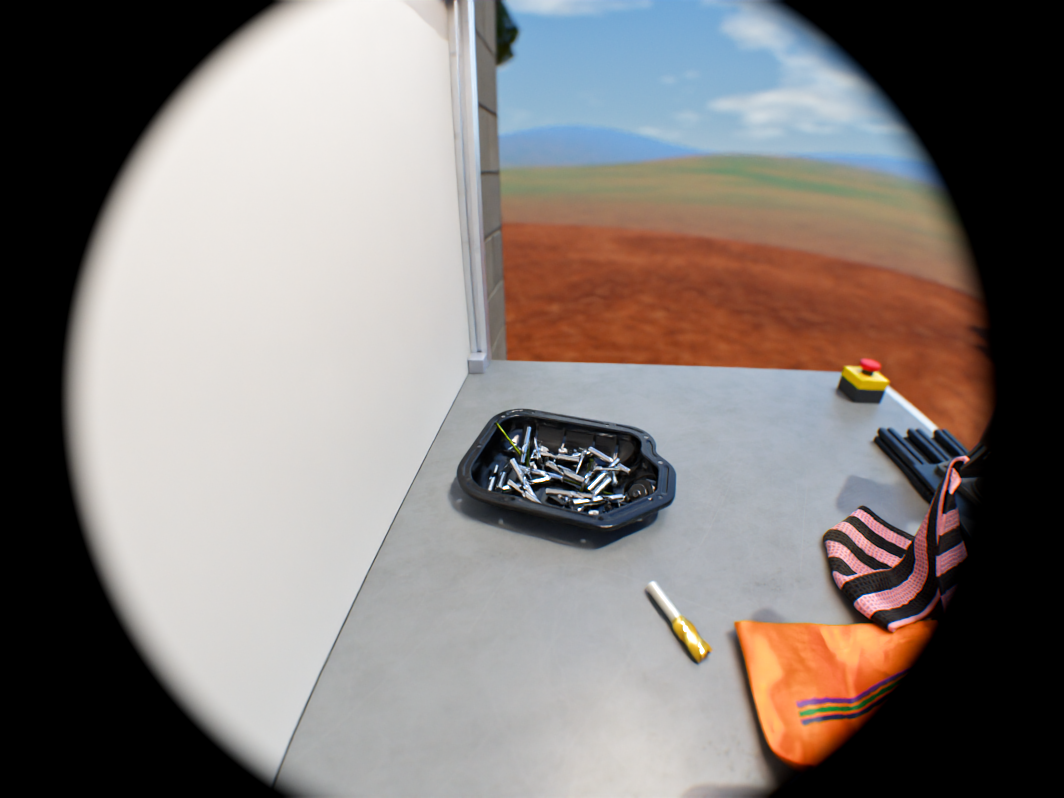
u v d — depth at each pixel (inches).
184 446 8.66
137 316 7.28
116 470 6.87
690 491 22.84
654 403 31.55
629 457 24.73
